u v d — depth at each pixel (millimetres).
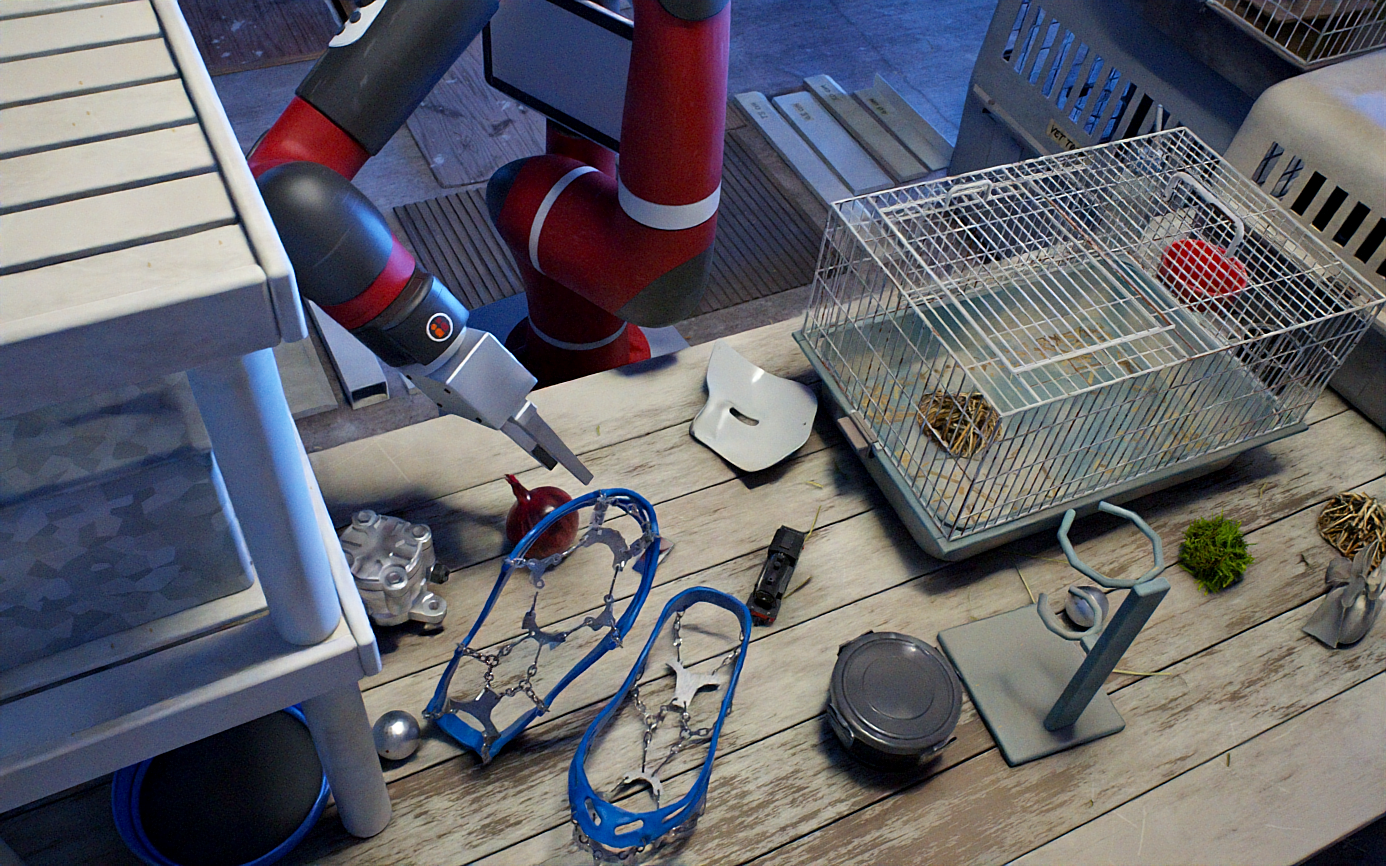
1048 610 1181
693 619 1150
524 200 1285
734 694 1098
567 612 1142
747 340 1423
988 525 1149
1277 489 1337
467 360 961
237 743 1017
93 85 604
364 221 901
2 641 695
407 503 1212
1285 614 1219
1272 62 1898
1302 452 1381
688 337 2557
